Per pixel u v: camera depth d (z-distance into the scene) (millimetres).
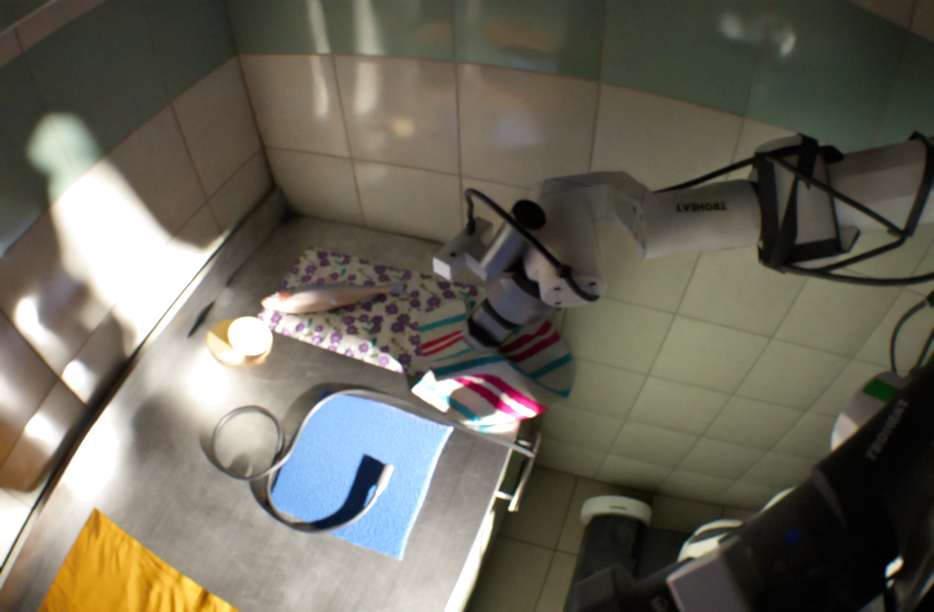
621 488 1392
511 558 1277
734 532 204
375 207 936
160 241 733
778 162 400
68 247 558
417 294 845
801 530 167
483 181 804
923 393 142
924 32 337
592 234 480
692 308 818
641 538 1110
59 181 520
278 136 892
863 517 147
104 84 546
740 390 913
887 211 353
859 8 375
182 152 732
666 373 962
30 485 514
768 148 418
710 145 604
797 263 405
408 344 777
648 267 796
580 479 1428
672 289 807
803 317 724
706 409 997
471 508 595
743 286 739
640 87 592
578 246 465
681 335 873
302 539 571
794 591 117
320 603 511
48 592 468
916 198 323
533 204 475
